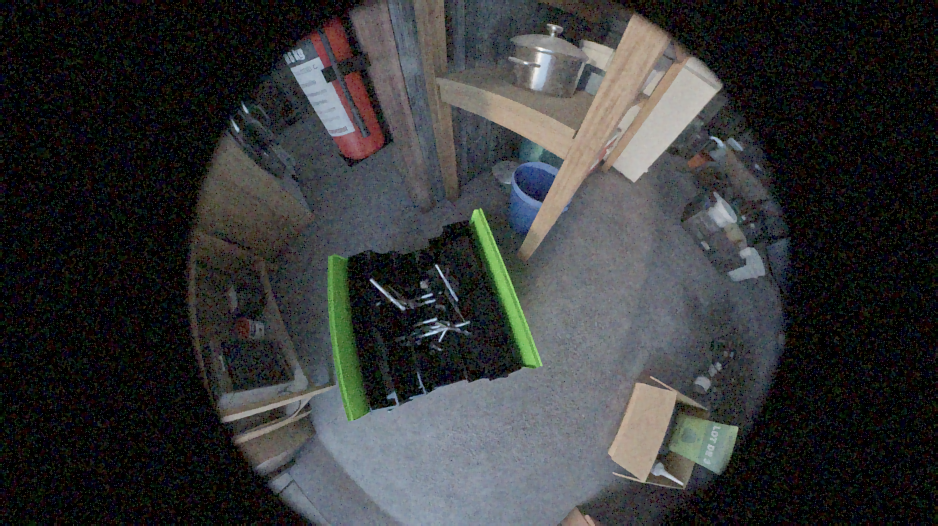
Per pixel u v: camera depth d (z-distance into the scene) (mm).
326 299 671
